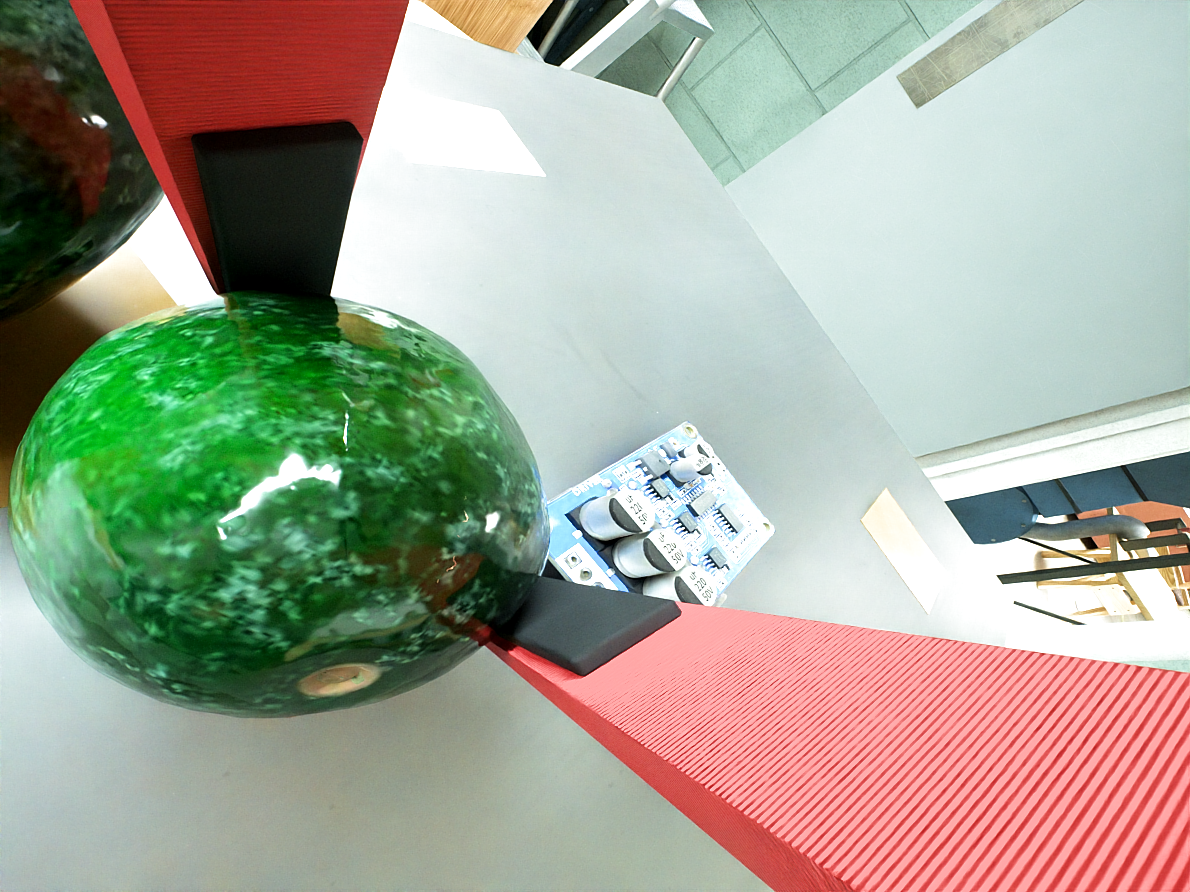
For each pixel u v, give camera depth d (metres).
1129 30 0.871
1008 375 1.158
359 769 0.076
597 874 0.090
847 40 1.161
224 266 0.053
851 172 1.147
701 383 0.169
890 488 0.226
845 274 1.237
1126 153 0.931
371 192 0.119
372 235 0.114
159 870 0.061
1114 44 0.886
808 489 0.184
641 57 1.381
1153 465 1.522
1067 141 0.961
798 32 1.198
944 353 1.202
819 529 0.178
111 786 0.061
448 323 0.117
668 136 0.230
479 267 0.130
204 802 0.065
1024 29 0.929
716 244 0.217
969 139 1.027
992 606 0.243
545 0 0.253
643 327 0.162
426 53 0.150
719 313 0.195
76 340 0.075
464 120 0.148
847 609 0.169
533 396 0.124
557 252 0.151
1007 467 1.277
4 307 0.053
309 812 0.071
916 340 1.220
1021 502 1.781
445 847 0.078
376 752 0.078
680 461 0.129
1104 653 0.467
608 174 0.186
